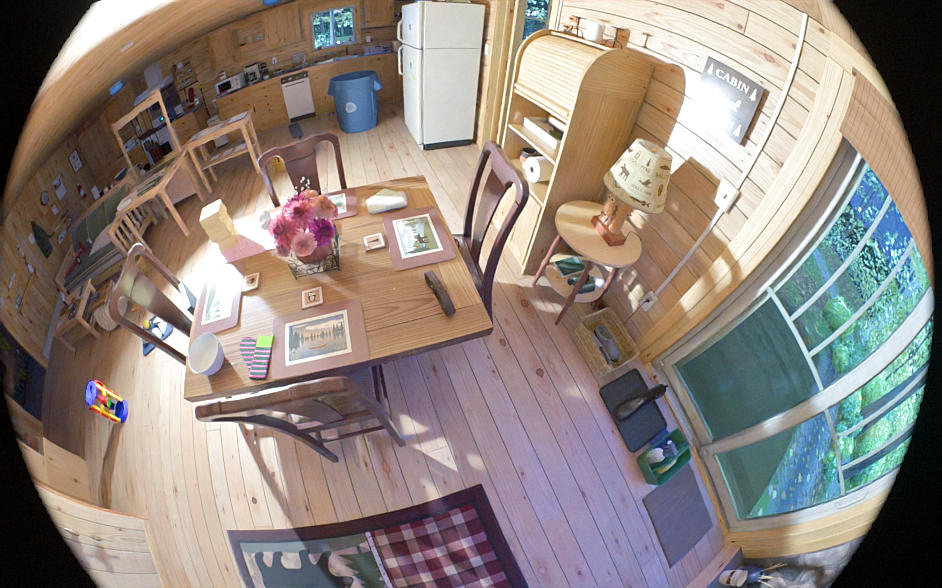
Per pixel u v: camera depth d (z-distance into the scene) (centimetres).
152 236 211.4
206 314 82.4
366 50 334.6
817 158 37.1
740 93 57.9
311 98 350.5
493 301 187.7
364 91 289.5
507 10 178.5
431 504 114.3
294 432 88.0
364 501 112.4
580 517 111.0
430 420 141.1
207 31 181.4
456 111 272.9
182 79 224.7
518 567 94.9
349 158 290.3
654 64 90.4
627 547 97.0
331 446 127.1
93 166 166.0
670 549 90.6
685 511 104.2
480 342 169.9
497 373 159.0
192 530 74.2
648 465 116.2
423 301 93.7
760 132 59.3
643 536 99.7
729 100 64.6
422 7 168.7
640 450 131.6
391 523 106.5
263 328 82.8
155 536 56.2
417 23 181.5
